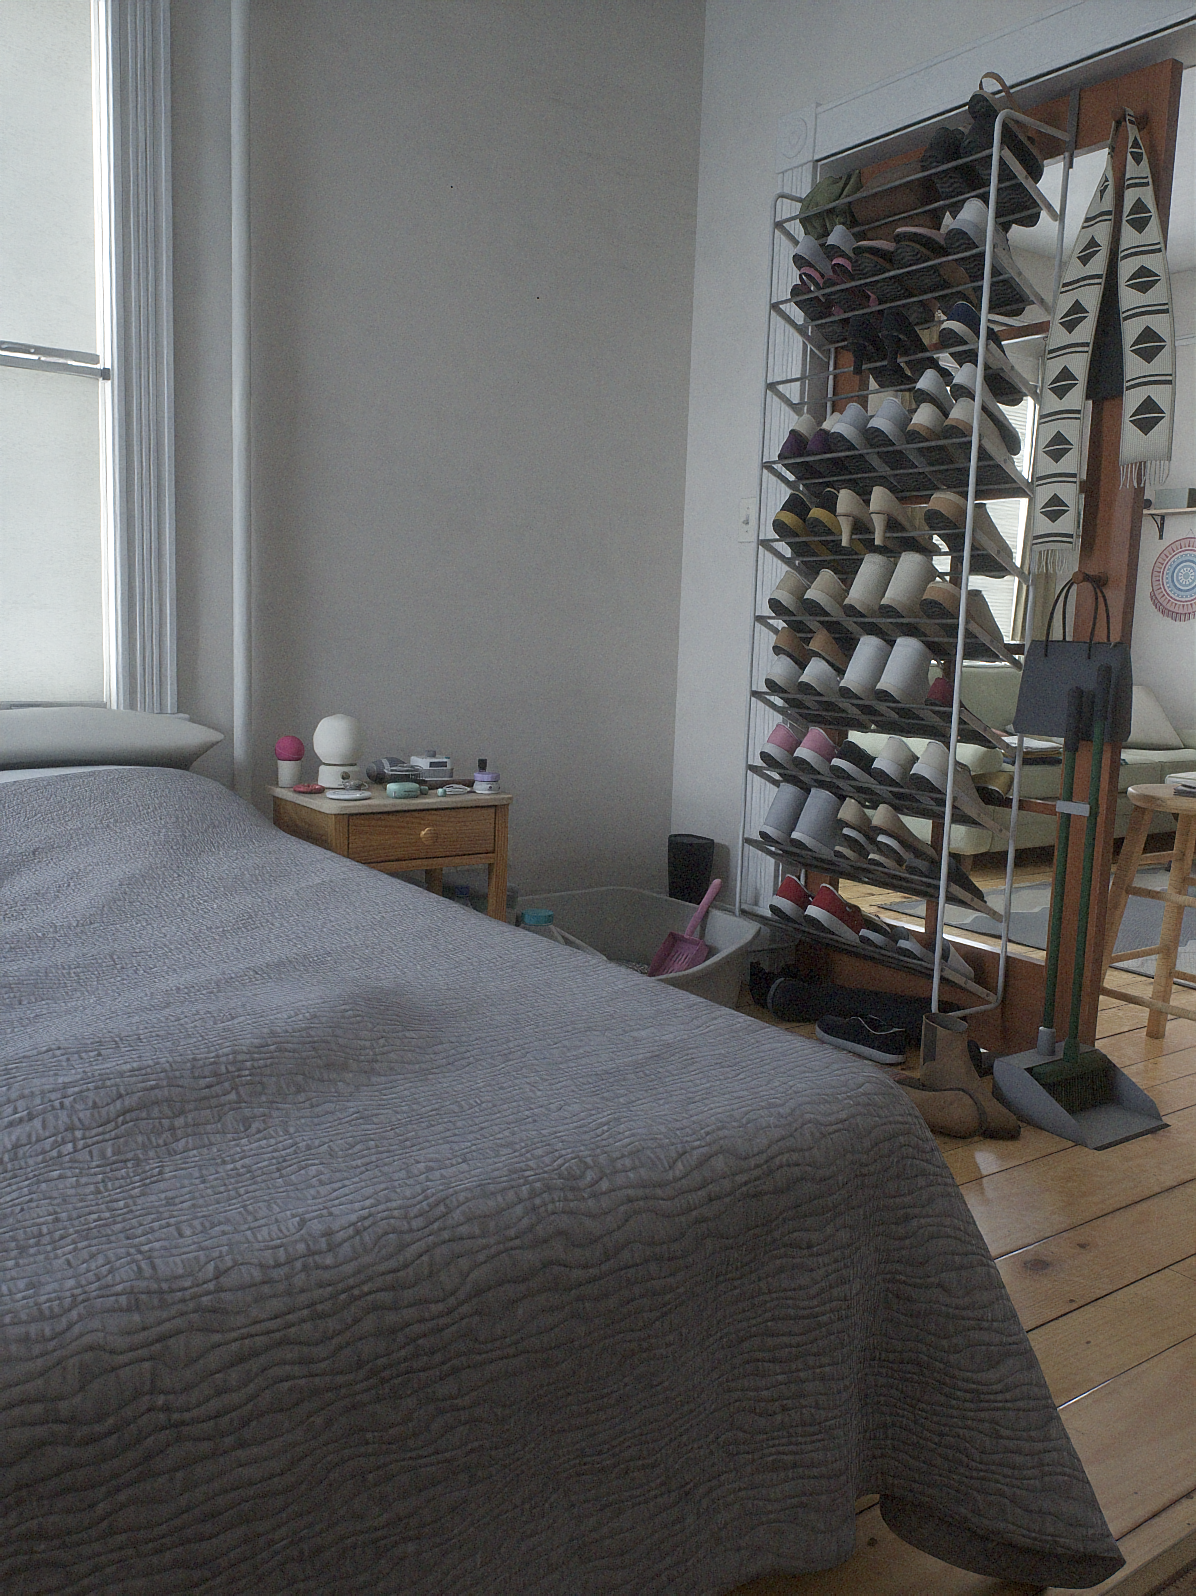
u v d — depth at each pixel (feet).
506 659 10.817
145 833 7.163
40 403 8.543
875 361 9.129
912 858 8.997
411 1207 3.073
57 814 7.251
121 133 8.497
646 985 5.002
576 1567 3.322
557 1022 4.521
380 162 9.618
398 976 4.992
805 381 10.365
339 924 5.855
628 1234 3.271
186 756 8.667
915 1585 4.169
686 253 11.342
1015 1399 3.859
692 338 11.488
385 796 8.879
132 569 8.916
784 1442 3.653
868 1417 4.005
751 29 10.678
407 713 10.347
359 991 4.413
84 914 5.747
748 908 11.134
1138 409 8.069
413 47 9.649
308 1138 3.399
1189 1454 4.895
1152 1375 5.417
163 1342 2.616
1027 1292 6.072
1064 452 8.459
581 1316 3.189
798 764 9.866
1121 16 7.943
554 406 10.766
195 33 8.746
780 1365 3.636
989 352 8.356
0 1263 2.710
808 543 9.940
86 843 6.968
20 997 4.557
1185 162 16.235
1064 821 8.291
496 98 10.095
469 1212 3.103
